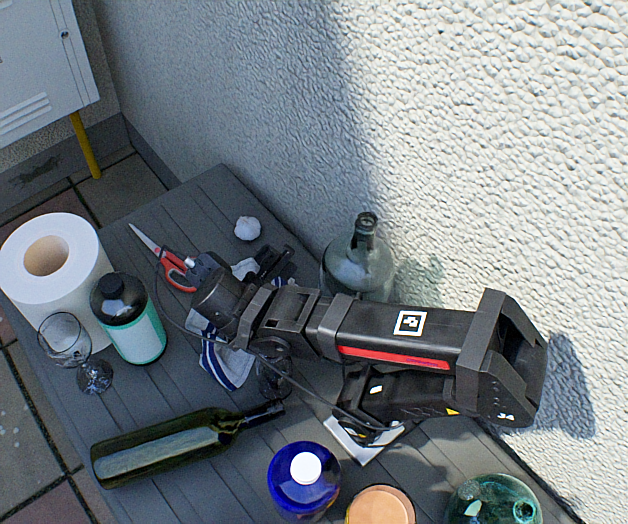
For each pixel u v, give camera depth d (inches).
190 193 42.50
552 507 29.08
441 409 22.40
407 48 22.32
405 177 27.45
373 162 29.08
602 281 20.08
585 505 28.88
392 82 24.32
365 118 27.53
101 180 71.86
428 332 19.26
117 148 75.62
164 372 33.43
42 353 33.42
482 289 27.02
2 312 58.81
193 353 34.23
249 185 45.91
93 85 55.39
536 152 19.68
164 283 37.41
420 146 25.18
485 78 19.80
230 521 28.09
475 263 26.40
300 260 39.02
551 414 27.40
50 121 54.52
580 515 29.88
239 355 34.23
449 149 23.65
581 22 15.26
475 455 30.96
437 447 31.35
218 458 30.36
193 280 26.81
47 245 30.92
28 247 29.72
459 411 21.68
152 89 54.41
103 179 71.98
